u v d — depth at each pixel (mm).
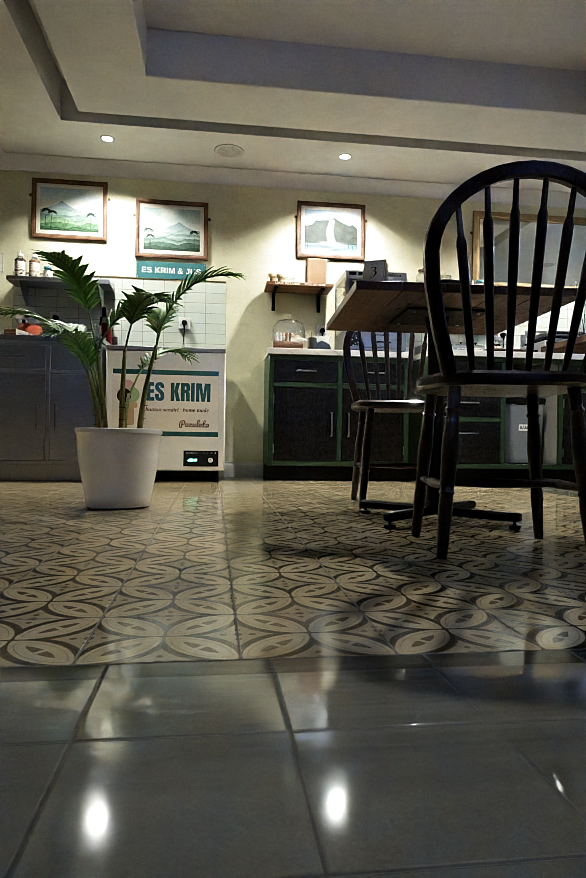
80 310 4524
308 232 4738
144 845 429
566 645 867
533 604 1086
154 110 3792
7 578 1224
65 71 3401
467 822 460
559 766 542
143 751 557
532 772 531
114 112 3822
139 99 3671
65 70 3392
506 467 4302
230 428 4670
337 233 4767
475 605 1073
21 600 1062
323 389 4336
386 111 3764
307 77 3550
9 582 1191
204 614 994
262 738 584
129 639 865
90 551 1527
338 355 4320
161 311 2703
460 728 611
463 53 3618
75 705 650
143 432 2407
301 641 868
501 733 602
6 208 4459
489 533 1929
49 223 4492
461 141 4126
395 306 2077
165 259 4606
